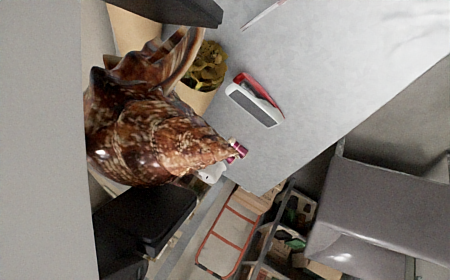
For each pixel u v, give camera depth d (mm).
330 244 1288
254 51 385
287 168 595
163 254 1863
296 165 566
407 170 1392
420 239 849
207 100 446
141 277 73
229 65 435
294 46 343
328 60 333
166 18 77
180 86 411
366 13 262
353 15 271
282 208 1914
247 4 328
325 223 991
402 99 1089
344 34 294
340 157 1244
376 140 1354
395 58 282
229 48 405
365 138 1386
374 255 1292
